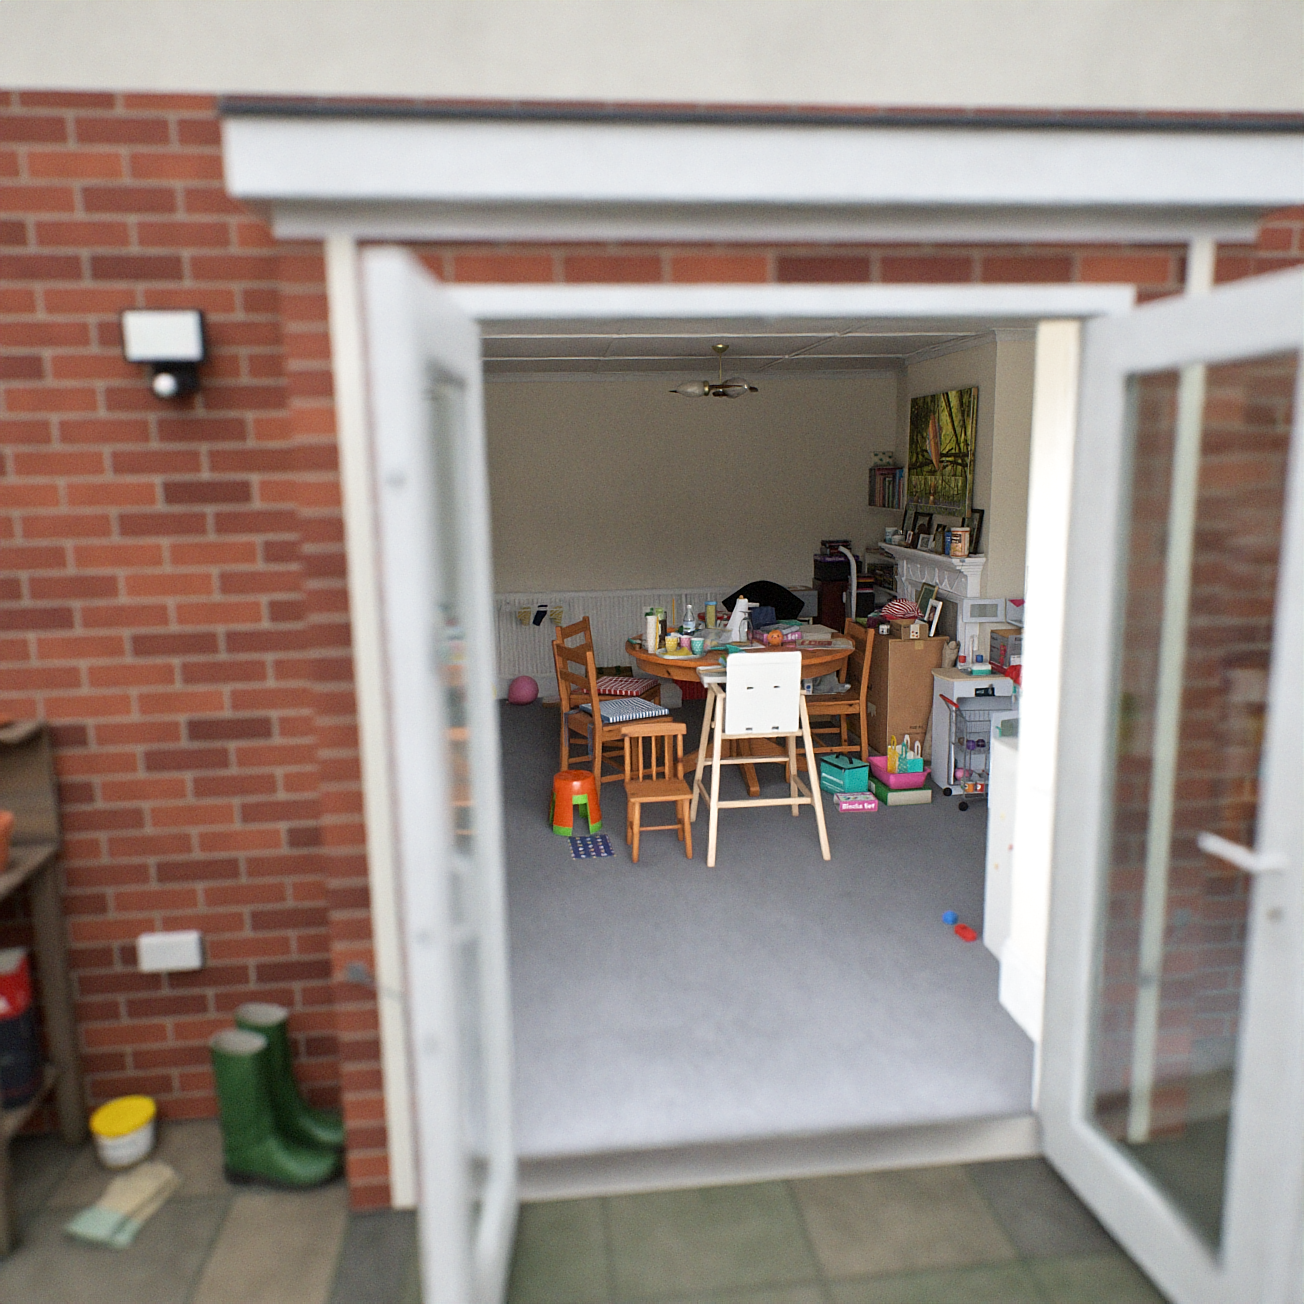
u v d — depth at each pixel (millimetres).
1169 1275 2158
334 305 2111
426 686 1533
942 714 5499
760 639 5689
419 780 1558
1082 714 2352
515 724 7062
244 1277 2274
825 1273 2255
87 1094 2783
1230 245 2289
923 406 6335
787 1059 3058
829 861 4557
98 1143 2634
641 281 2168
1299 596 1734
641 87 2493
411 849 1577
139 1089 2796
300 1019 2811
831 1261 2288
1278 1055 1833
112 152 2395
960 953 3692
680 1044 3147
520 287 2144
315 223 2081
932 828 4940
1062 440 2891
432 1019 1627
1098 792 2334
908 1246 2328
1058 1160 2548
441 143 2006
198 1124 2807
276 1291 2234
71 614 2563
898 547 6439
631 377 7540
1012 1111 2798
